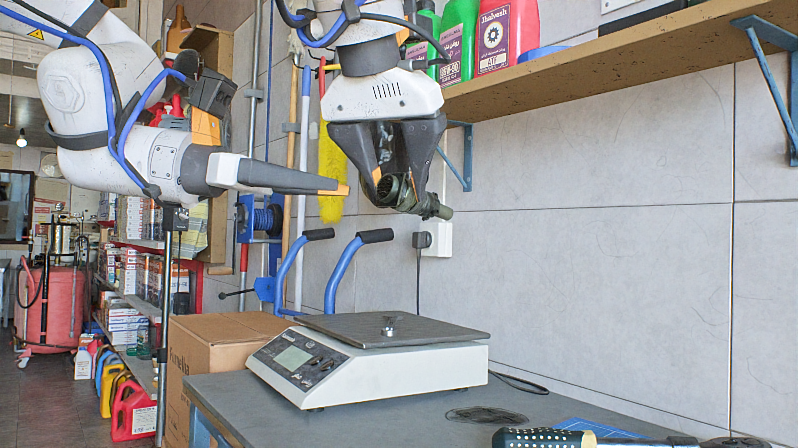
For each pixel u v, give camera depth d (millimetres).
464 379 912
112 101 527
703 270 750
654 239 811
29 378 4073
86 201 6851
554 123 976
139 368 3204
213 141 582
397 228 1378
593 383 887
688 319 765
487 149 1117
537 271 995
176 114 2915
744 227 709
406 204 555
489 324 1092
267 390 907
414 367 865
